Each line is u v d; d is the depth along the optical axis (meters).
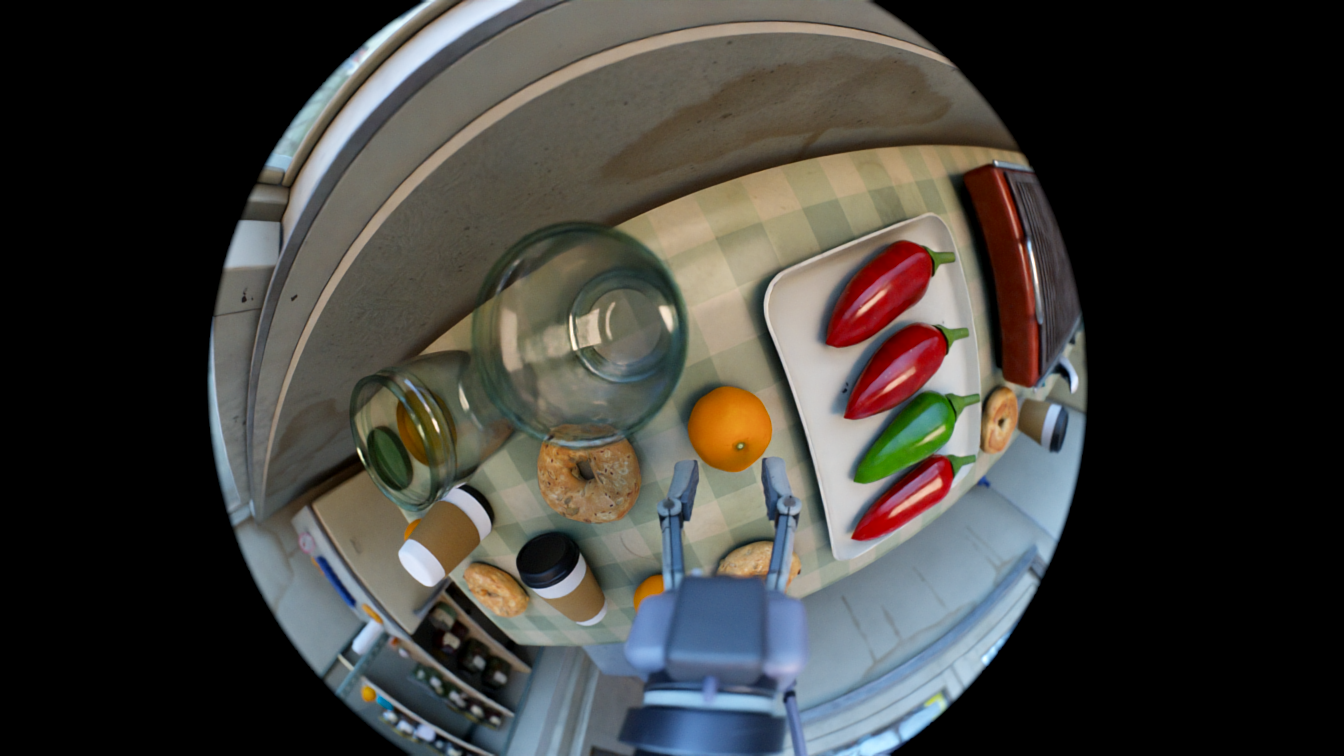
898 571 0.840
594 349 0.225
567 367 0.229
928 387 0.205
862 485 0.231
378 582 0.523
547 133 0.088
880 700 0.386
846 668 0.588
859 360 0.207
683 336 0.218
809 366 0.212
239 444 0.080
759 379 0.220
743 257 0.201
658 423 0.234
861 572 0.976
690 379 0.224
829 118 0.125
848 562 0.258
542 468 0.222
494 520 0.273
